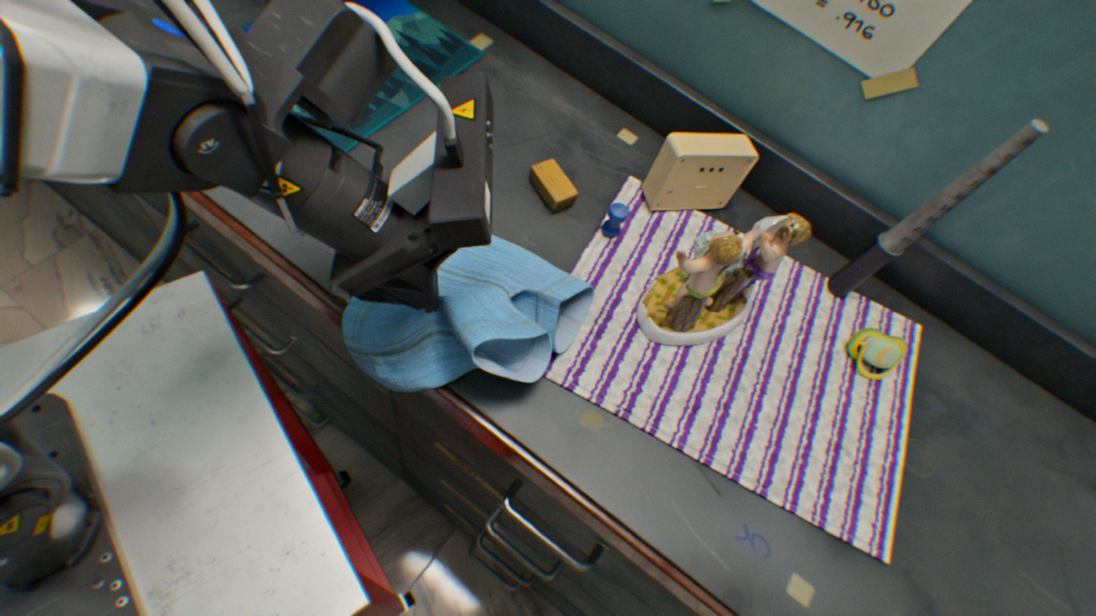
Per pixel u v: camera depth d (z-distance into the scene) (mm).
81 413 432
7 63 180
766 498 514
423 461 907
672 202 640
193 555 403
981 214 571
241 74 244
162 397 448
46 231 1428
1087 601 530
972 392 620
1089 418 633
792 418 556
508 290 509
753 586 478
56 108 199
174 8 209
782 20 557
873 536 515
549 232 611
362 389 804
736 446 530
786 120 625
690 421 533
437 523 1284
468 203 303
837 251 679
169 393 451
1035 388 640
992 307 612
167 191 253
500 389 517
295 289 554
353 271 379
